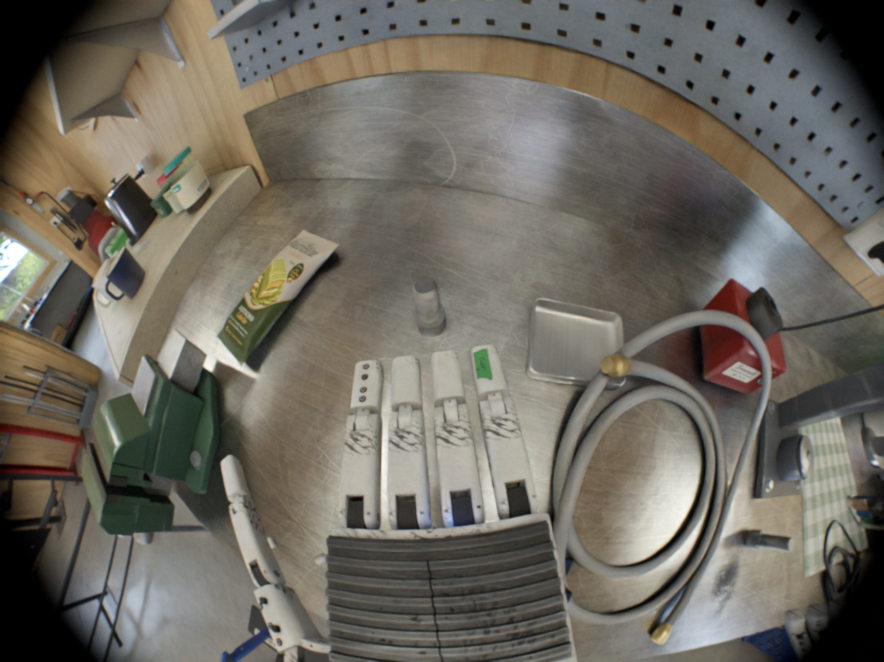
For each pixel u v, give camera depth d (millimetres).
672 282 311
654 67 124
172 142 358
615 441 227
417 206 380
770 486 124
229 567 647
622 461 217
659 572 139
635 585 140
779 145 88
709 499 168
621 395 248
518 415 247
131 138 300
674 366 256
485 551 67
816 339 196
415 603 52
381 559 66
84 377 902
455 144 330
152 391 158
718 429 198
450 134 317
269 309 282
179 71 167
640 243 344
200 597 467
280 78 255
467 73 228
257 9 91
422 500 92
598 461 220
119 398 134
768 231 175
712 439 194
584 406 222
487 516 206
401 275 323
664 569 139
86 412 817
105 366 1175
